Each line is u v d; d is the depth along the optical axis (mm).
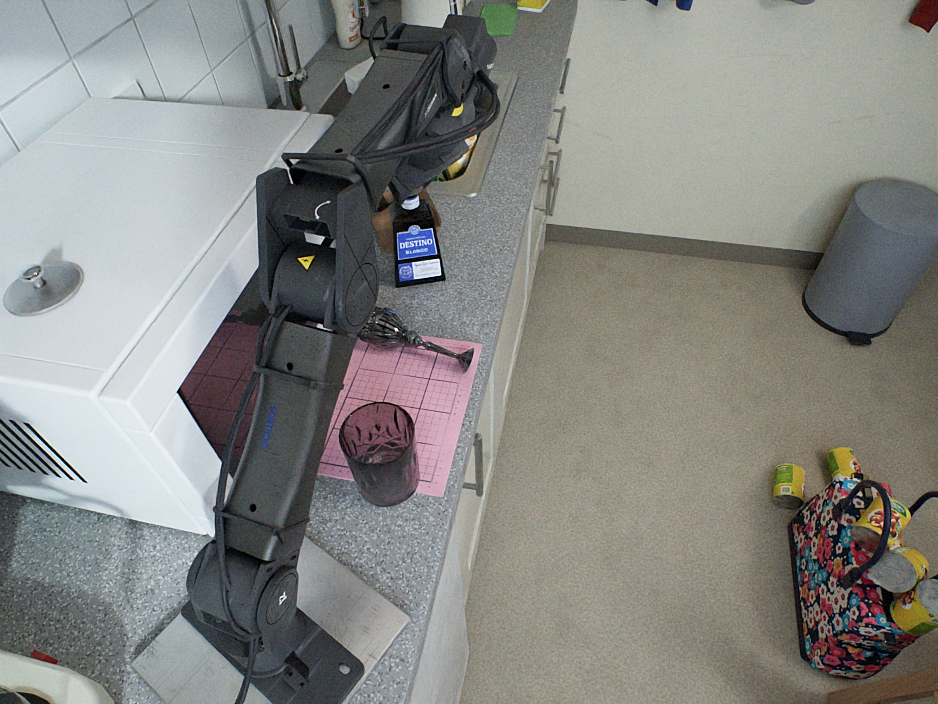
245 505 497
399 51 548
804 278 2244
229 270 580
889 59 1702
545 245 2416
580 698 1361
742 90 1854
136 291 549
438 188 1106
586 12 1784
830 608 1303
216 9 1114
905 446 1759
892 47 1678
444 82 575
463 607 1138
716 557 1564
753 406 1872
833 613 1289
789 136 1927
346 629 599
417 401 789
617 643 1435
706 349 2031
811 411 1852
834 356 1993
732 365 1982
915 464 1719
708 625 1454
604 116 2009
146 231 608
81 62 840
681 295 2205
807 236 2179
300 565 644
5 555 669
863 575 1247
